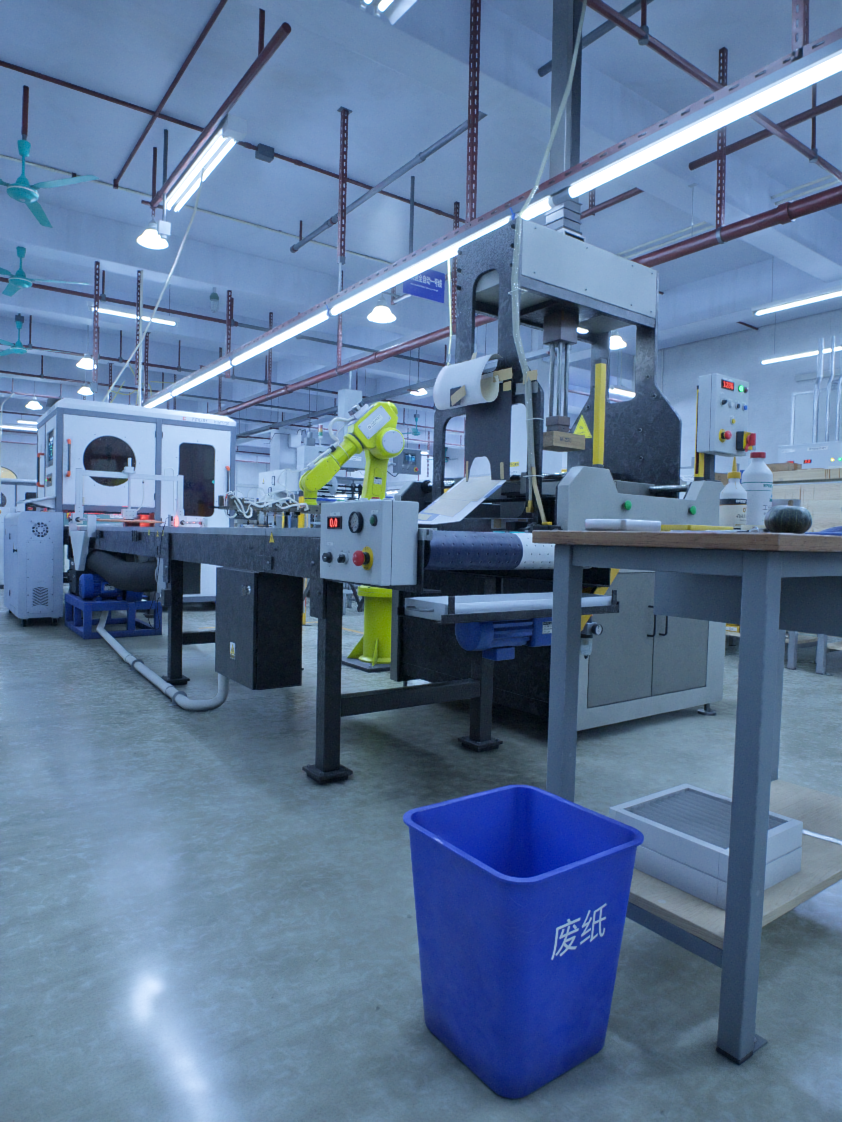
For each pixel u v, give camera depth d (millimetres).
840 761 2541
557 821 1198
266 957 1288
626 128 4483
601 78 4329
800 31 2279
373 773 2323
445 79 3845
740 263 7277
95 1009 1126
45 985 1180
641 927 1418
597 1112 944
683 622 3039
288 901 1492
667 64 4231
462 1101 960
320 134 5116
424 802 2078
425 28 3554
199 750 2515
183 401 15330
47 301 8157
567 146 3245
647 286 3385
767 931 1406
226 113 4098
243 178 5786
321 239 6986
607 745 2701
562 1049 1001
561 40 3246
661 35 3981
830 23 3813
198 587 3723
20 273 6259
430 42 3576
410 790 2174
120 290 8577
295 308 7924
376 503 1740
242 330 9549
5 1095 939
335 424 17520
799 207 3691
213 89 4594
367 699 2310
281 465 16591
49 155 5437
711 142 5029
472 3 3660
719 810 1356
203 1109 932
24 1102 929
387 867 1660
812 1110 946
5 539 6255
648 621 2896
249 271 7403
